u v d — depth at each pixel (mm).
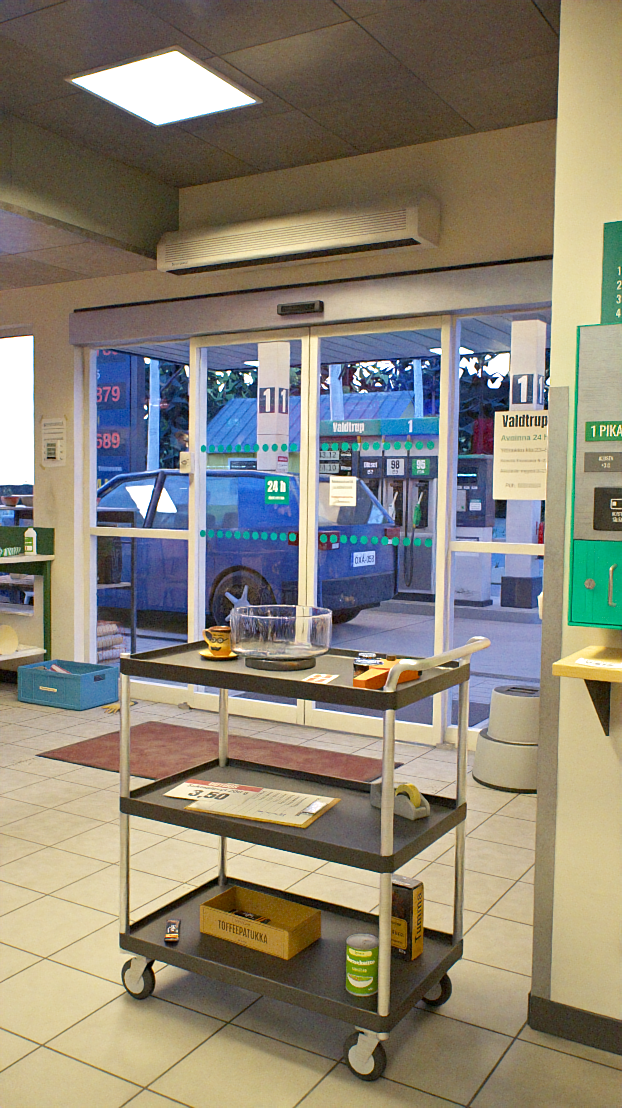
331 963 2288
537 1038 2255
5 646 5971
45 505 6108
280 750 4738
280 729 5185
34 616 6203
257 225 4881
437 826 2198
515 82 4000
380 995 2020
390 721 1981
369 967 2138
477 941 2744
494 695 4268
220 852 2727
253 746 4806
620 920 2141
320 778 2571
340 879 3172
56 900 2978
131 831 3593
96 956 2623
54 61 3872
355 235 4579
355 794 2475
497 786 4160
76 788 4104
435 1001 2378
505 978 2535
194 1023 2298
